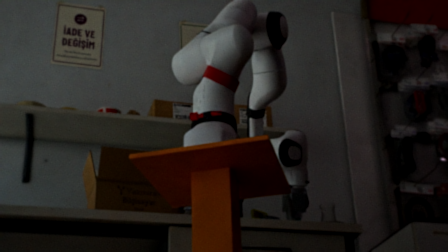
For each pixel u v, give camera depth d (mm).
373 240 2823
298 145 2273
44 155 2643
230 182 1674
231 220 1632
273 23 2100
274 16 2109
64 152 2669
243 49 1810
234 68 1818
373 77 3144
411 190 2919
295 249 2076
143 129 2617
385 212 2893
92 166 2125
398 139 3069
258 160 1662
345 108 3068
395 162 3013
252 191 1836
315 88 3098
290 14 3243
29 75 2770
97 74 2850
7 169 2584
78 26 2922
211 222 1642
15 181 2572
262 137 1568
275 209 2793
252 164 1682
